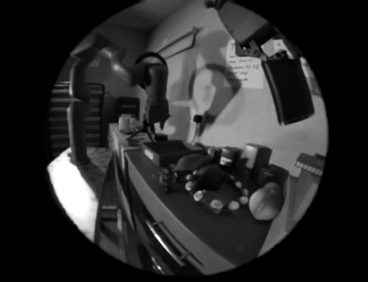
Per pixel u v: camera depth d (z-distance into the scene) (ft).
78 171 1.240
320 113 0.768
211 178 1.043
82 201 0.803
